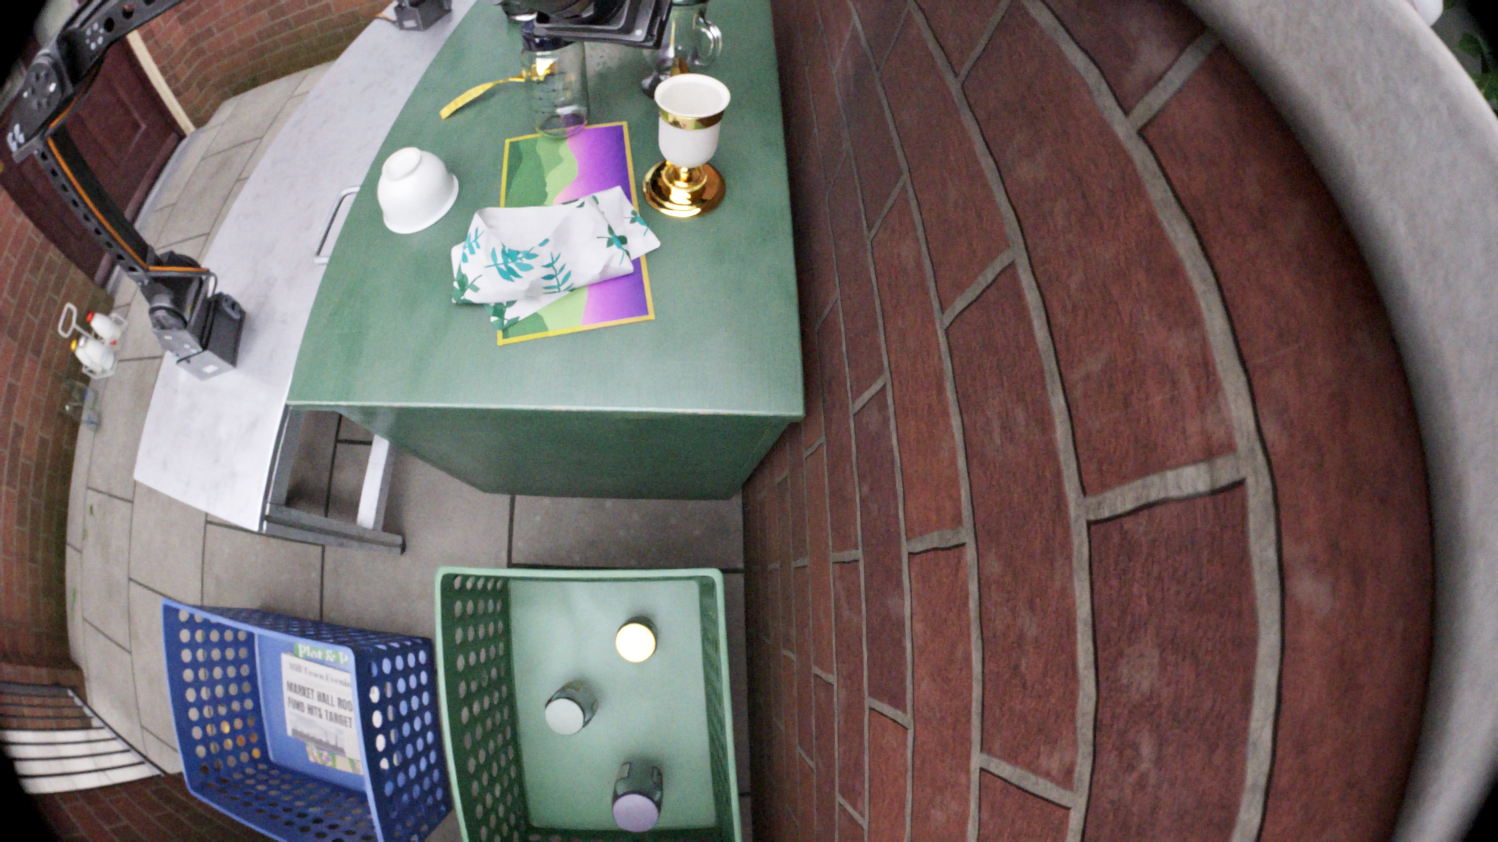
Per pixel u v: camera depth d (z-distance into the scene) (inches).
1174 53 3.61
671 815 29.54
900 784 10.35
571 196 17.37
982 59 7.76
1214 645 3.57
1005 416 8.06
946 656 9.32
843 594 15.81
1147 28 3.87
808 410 20.90
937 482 10.35
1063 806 5.14
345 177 22.36
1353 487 2.20
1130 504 5.21
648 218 17.64
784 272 17.83
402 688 28.70
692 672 33.44
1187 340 4.35
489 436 19.60
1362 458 2.12
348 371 13.95
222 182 37.83
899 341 12.39
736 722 32.87
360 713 18.84
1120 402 5.47
